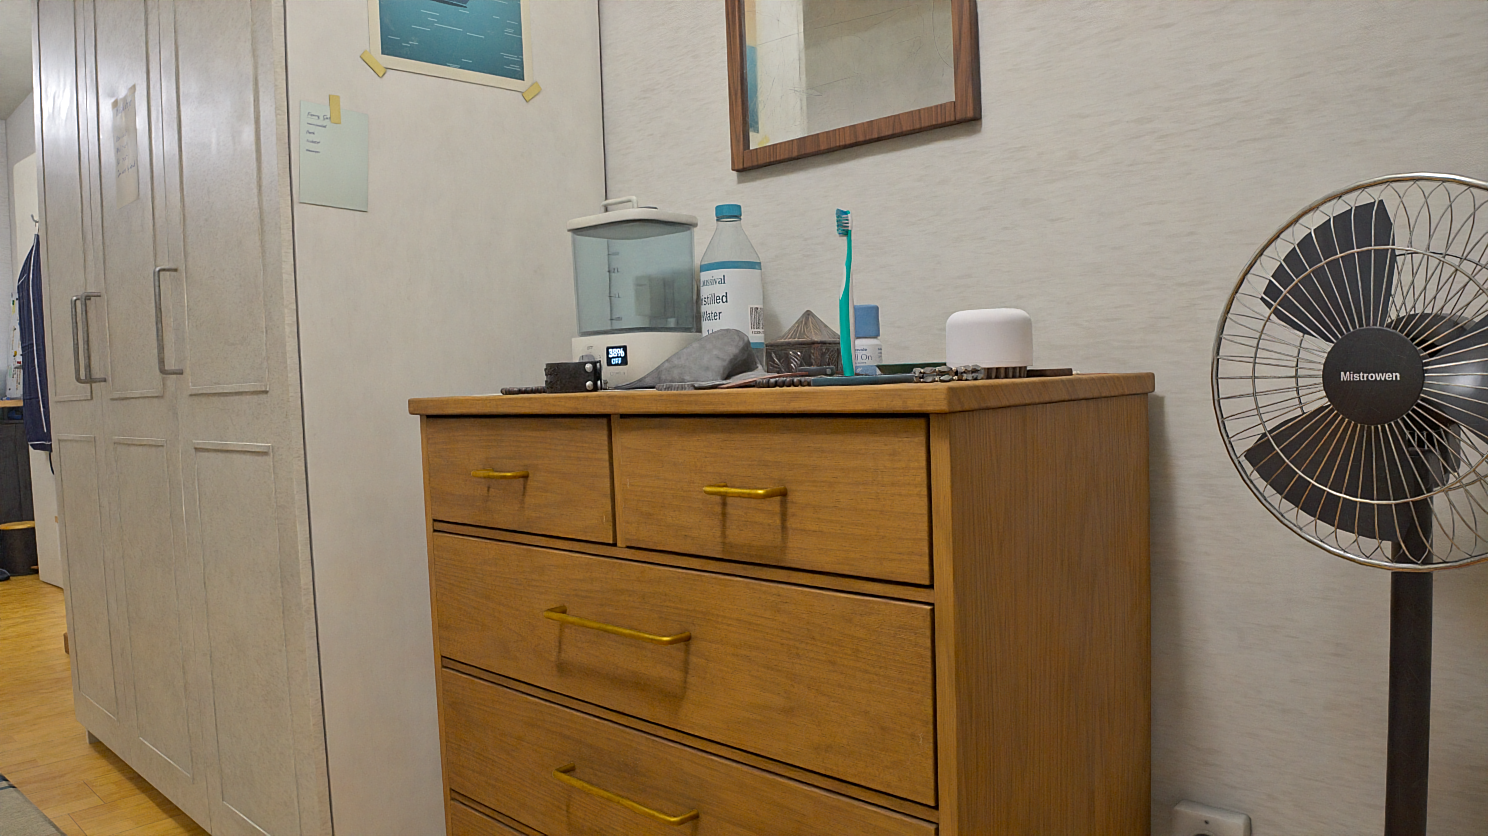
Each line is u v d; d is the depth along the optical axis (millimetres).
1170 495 1192
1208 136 1134
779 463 989
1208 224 1141
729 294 1467
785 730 1006
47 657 3374
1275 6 1074
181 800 1923
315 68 1449
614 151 1838
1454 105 967
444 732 1474
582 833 1252
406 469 1564
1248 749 1145
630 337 1477
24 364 4477
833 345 1382
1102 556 1087
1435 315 829
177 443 1781
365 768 1514
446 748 1474
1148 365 1200
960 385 857
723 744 1078
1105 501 1091
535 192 1735
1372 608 1049
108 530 2141
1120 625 1126
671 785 1130
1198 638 1179
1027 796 969
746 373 1314
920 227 1406
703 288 1498
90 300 2129
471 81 1638
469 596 1395
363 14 1501
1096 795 1087
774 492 971
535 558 1281
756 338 1491
